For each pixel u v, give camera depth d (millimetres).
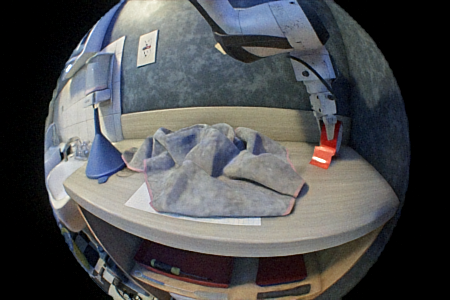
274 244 137
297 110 379
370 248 165
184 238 148
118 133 476
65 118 501
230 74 384
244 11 167
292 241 134
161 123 434
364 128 293
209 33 346
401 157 127
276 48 192
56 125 545
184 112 416
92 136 500
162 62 386
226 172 240
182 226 156
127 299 408
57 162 426
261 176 206
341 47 294
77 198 178
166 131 303
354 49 238
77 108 466
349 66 306
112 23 313
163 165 260
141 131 450
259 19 157
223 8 159
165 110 420
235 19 174
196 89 407
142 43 359
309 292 290
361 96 285
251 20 164
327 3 203
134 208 175
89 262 535
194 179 202
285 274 384
